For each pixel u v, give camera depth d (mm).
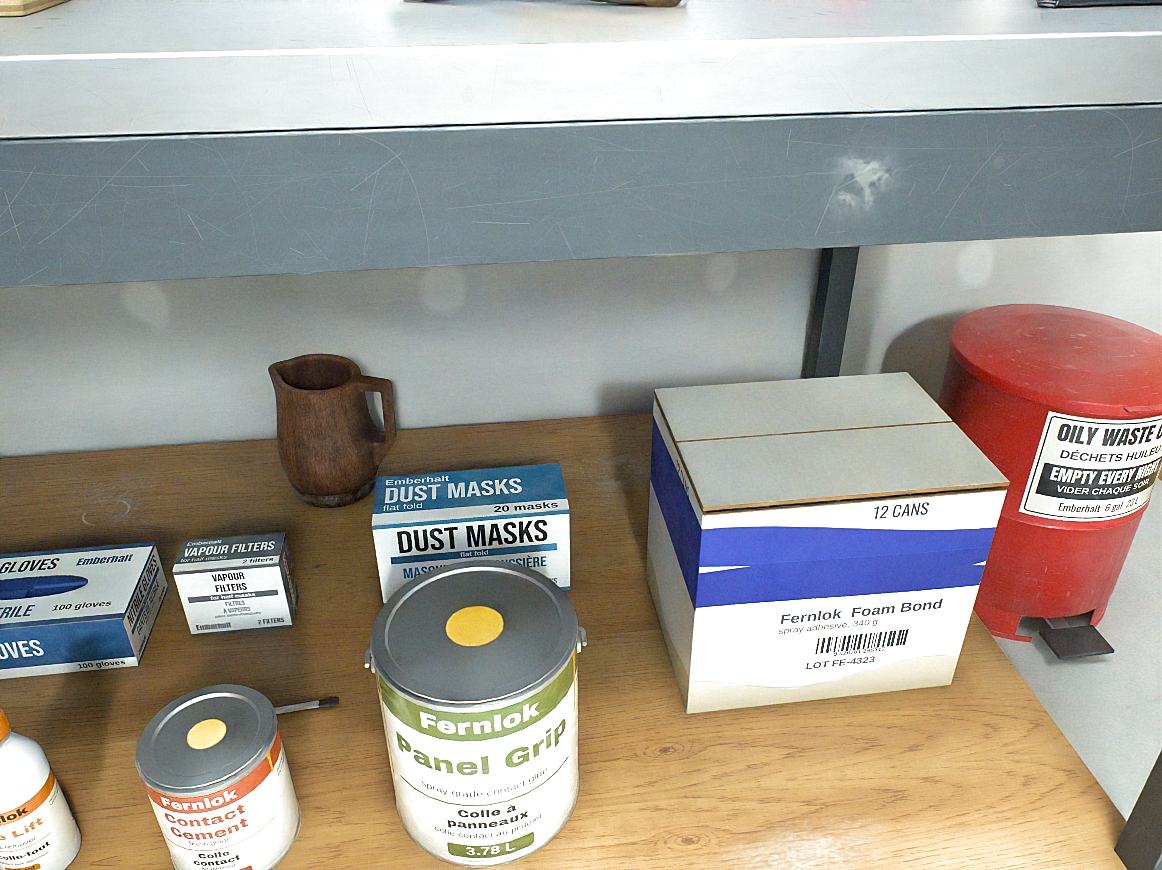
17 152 351
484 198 385
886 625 889
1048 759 868
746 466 837
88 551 1027
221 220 374
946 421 906
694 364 1432
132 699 931
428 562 1024
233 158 363
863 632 889
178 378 1325
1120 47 389
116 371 1307
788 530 809
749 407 929
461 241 393
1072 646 1220
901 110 391
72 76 340
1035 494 1163
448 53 354
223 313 1285
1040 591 1230
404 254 392
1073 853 785
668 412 920
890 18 421
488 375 1392
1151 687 1206
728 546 809
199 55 342
